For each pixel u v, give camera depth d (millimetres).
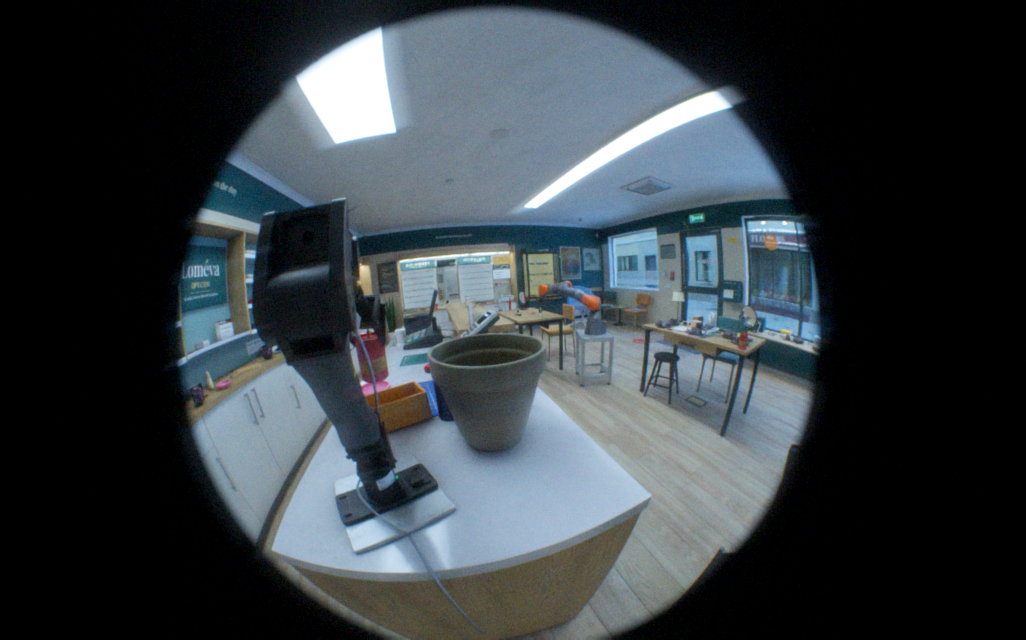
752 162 1204
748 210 2236
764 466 829
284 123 842
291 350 159
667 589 464
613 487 345
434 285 5566
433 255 5245
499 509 335
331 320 163
